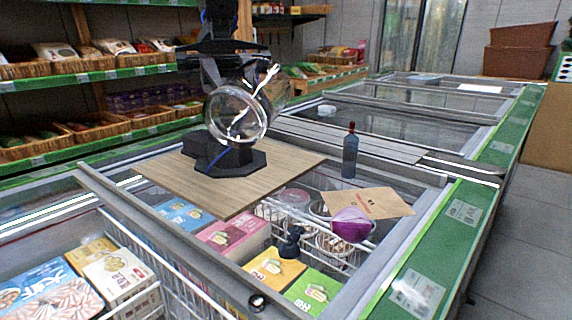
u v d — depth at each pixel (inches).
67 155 69.64
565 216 81.29
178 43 101.57
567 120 99.07
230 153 33.14
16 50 72.51
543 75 110.26
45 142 66.26
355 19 148.38
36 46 71.52
